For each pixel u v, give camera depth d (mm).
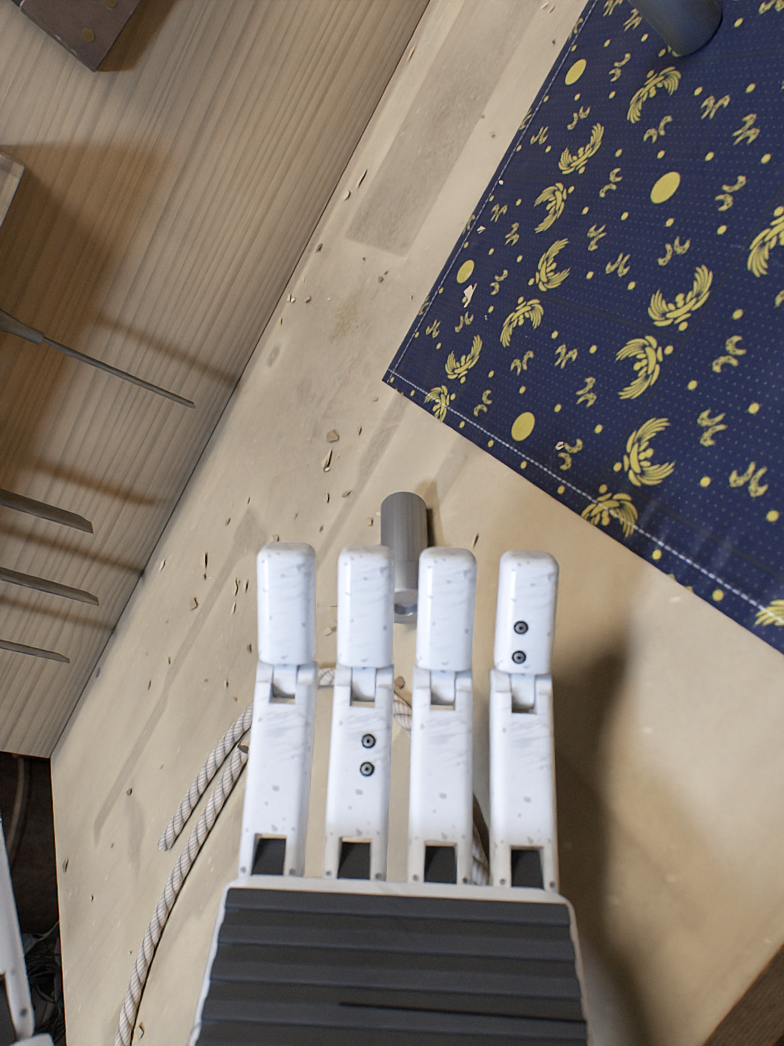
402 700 286
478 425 309
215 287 523
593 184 300
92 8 418
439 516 313
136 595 586
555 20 366
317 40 484
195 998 342
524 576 183
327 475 401
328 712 331
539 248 315
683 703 202
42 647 584
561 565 251
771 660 187
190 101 471
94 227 479
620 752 212
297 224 526
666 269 254
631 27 313
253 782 185
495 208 352
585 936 203
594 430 257
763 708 185
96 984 425
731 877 178
